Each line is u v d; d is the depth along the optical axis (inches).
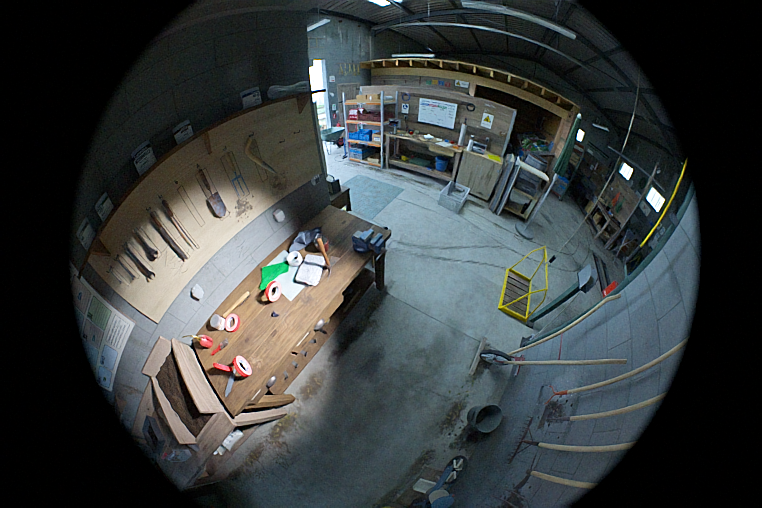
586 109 123.20
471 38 139.96
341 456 34.52
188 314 26.86
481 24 84.84
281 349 31.70
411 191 131.35
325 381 54.09
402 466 32.28
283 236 51.14
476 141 113.45
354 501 19.26
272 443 32.95
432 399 50.21
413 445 38.37
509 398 41.90
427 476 26.69
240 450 25.20
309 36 82.51
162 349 16.82
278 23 11.96
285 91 25.18
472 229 106.24
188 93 9.73
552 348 37.34
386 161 151.51
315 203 57.24
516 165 85.93
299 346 36.64
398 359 60.82
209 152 20.72
